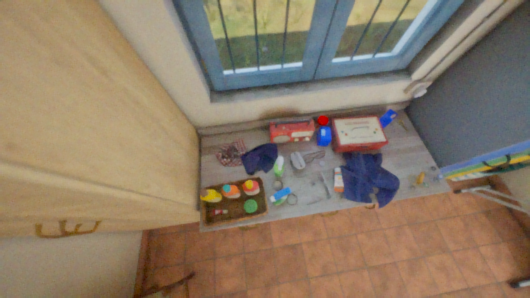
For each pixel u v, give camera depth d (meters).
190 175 0.807
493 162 1.026
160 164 0.576
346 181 0.884
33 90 0.265
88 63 0.364
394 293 1.320
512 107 0.636
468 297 1.308
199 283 1.351
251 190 0.744
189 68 0.615
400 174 0.902
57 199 0.366
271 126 0.875
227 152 0.948
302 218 1.549
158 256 1.429
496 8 0.584
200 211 0.829
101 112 0.379
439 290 1.328
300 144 0.979
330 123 0.968
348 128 0.924
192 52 0.620
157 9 0.445
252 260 1.414
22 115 0.249
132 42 0.508
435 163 0.928
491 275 1.365
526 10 0.576
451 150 0.857
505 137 0.665
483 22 0.615
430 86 0.914
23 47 0.261
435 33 0.710
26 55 0.263
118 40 0.461
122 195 0.407
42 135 0.269
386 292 1.322
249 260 1.414
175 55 0.564
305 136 0.922
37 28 0.282
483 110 0.717
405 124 1.033
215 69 0.681
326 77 0.814
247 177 0.899
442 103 0.868
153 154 0.546
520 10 0.588
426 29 0.661
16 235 0.680
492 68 0.674
